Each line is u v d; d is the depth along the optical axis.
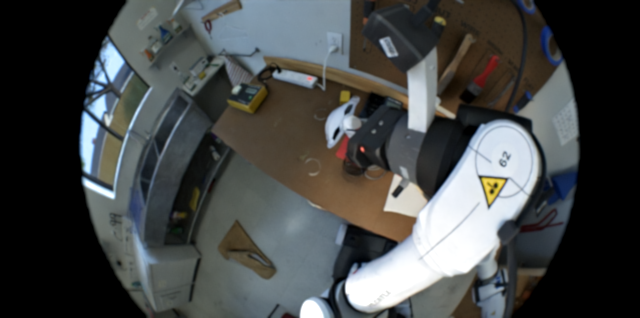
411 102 0.107
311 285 0.981
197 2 0.353
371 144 0.188
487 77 0.245
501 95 0.217
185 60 0.816
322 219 1.255
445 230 0.065
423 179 0.121
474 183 0.061
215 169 1.289
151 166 0.717
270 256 1.111
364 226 0.438
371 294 0.093
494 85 0.241
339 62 0.610
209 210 1.294
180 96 0.898
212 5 0.405
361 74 0.616
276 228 1.231
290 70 0.753
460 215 0.061
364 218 0.449
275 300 0.881
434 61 0.076
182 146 0.808
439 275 0.067
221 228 1.213
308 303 0.114
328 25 0.448
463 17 0.163
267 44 0.669
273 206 1.318
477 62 0.239
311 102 0.645
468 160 0.069
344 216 0.457
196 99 1.185
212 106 1.457
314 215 1.273
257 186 1.404
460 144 0.095
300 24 0.484
